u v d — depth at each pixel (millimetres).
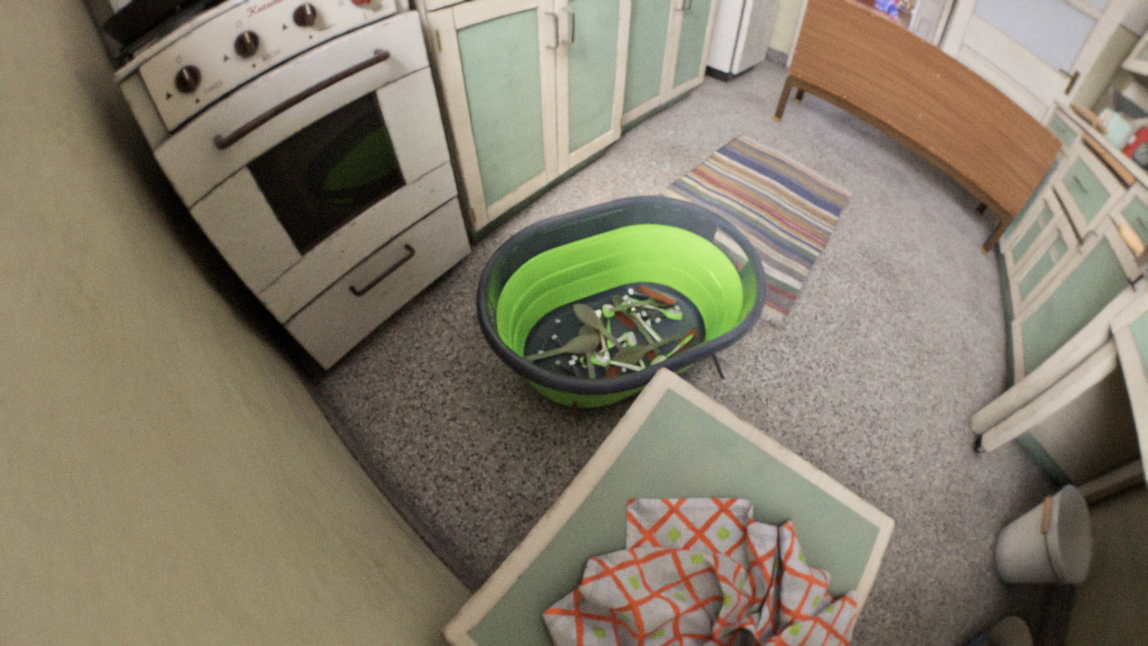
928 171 1573
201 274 525
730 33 1691
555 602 283
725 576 263
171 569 103
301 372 842
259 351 610
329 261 705
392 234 801
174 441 181
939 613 518
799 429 824
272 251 588
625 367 917
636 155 1433
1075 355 409
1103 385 381
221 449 243
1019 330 815
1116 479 327
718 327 866
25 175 85
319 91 462
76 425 90
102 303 165
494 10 669
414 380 910
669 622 257
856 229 1228
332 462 538
